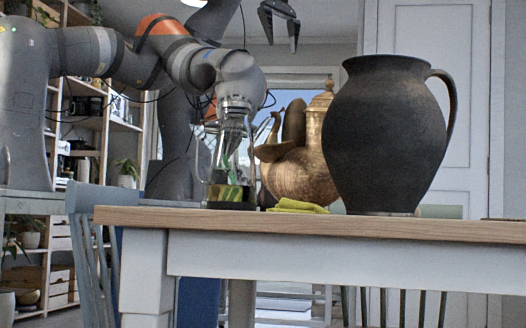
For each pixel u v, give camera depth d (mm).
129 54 1975
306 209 1400
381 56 1183
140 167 6640
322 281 1118
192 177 2349
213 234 1158
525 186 3510
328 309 3719
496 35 3593
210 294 3008
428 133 1155
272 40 1833
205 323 3000
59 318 4892
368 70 1202
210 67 1842
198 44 1940
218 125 1659
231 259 1148
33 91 1738
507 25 3599
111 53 1916
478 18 3632
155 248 1165
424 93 1183
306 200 1676
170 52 1926
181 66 1884
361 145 1150
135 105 6719
